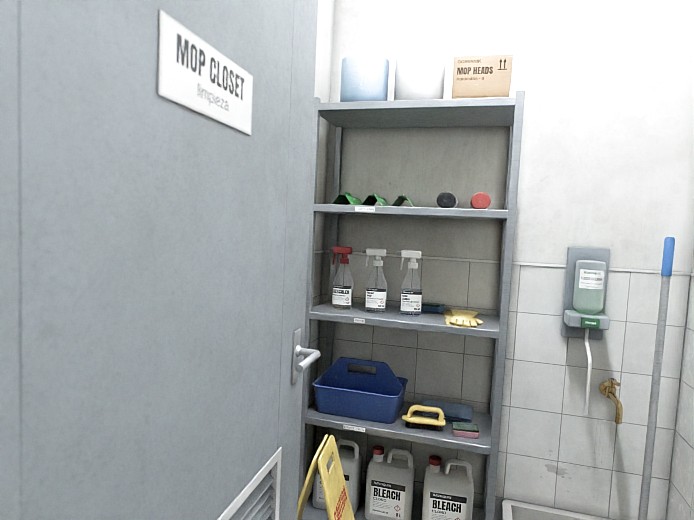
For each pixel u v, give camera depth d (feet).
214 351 2.519
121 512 1.886
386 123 6.582
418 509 6.709
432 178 6.749
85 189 1.605
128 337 1.860
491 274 6.600
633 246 6.090
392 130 6.869
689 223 5.903
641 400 6.167
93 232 1.652
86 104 1.586
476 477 6.820
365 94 6.075
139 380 1.941
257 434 3.140
